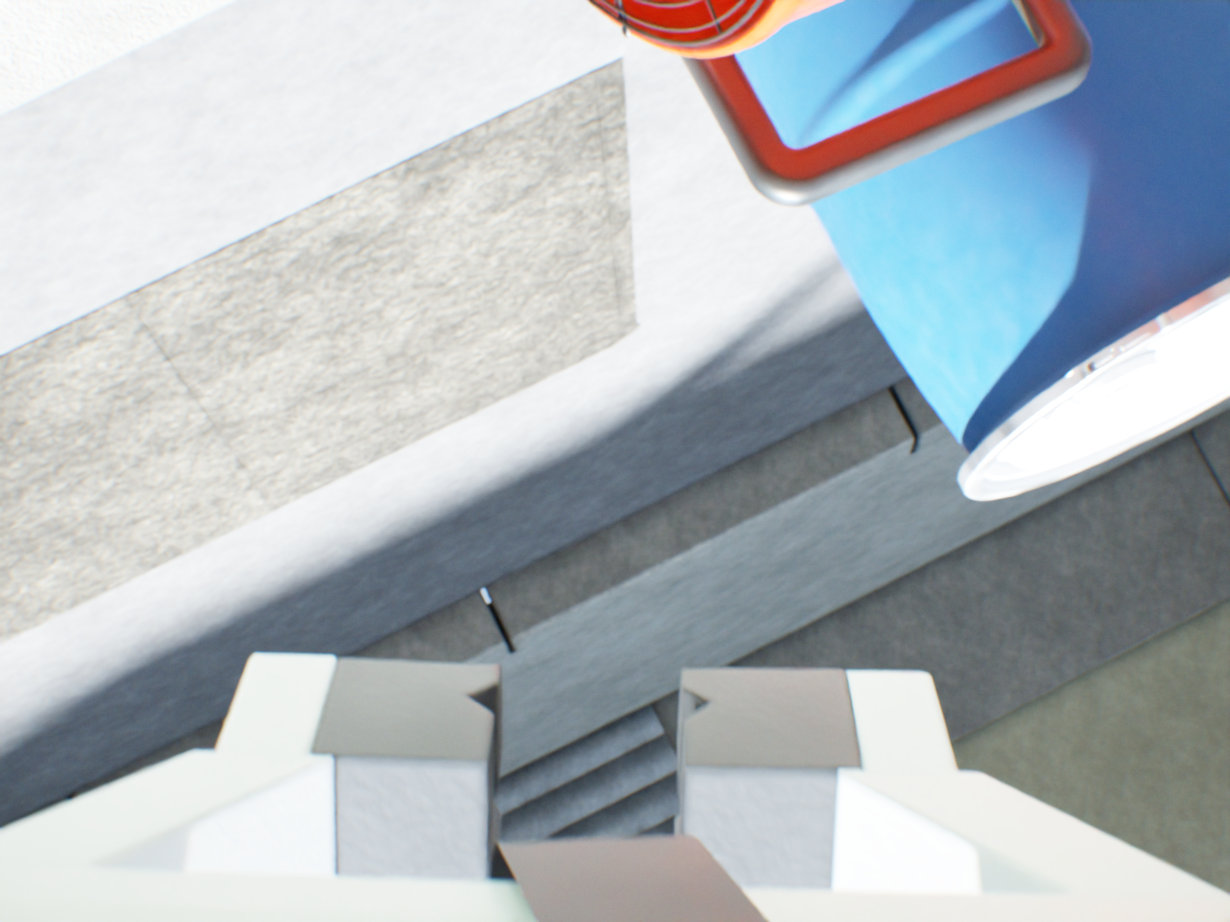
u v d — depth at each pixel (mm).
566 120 3247
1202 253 2014
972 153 2068
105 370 3278
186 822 132
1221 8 2054
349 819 144
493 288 3699
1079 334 2048
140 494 3789
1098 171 2028
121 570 4085
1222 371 2326
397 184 3177
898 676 155
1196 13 2046
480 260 3567
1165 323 1994
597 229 3678
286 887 108
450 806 143
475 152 3202
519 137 3225
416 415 4077
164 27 406
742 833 144
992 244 2071
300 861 141
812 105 2178
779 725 148
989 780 141
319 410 3828
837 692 153
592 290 3921
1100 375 2031
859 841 141
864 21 2113
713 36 1109
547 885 104
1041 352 2070
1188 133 2022
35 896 105
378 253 3360
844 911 107
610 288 3954
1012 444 2185
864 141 1232
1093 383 2091
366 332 3615
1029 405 2068
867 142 1232
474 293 3680
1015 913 107
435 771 143
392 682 152
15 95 403
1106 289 2032
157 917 104
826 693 153
